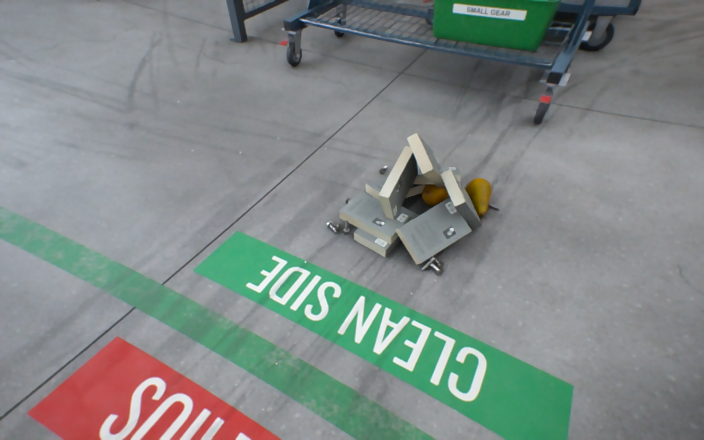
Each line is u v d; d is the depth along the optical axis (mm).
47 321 984
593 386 866
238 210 1258
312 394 843
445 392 847
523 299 1015
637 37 2195
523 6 1528
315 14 2039
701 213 1241
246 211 1256
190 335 945
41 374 895
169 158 1460
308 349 915
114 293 1035
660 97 1742
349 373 875
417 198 1298
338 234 1180
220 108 1728
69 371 896
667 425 821
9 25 2281
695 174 1373
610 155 1458
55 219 1231
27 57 2020
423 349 914
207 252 1131
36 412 841
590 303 1010
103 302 1017
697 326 973
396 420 808
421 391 848
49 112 1671
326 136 1573
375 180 1368
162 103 1749
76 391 865
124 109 1705
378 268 1085
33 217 1237
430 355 904
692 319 986
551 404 836
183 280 1061
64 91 1799
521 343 929
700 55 2002
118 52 2110
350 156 1473
